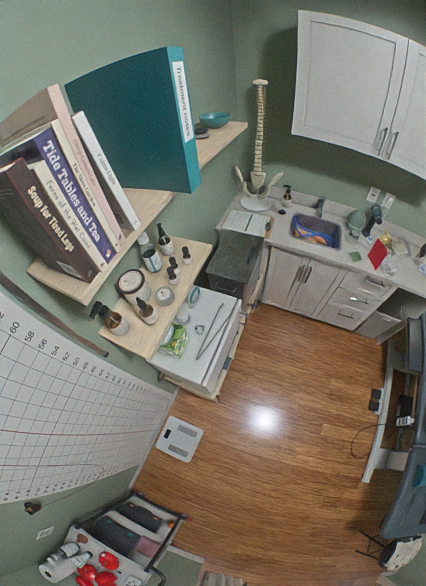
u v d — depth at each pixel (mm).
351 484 1120
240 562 861
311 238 1455
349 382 1584
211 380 956
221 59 657
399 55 255
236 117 1083
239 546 958
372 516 893
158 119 295
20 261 347
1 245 293
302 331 1877
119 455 978
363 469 1167
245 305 1260
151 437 1403
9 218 237
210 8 370
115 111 293
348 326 1700
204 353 931
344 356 1709
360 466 1188
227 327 989
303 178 1291
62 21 116
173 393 1625
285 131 1062
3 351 334
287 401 1579
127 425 996
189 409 1615
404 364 1484
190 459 1382
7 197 182
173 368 906
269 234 1312
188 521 1112
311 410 1514
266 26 510
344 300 1464
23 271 360
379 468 1092
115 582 361
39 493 420
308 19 304
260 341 1869
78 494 657
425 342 1080
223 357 1082
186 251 715
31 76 171
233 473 1320
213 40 530
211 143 585
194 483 1293
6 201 193
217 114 685
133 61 199
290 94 843
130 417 1009
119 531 711
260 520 1080
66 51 187
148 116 293
